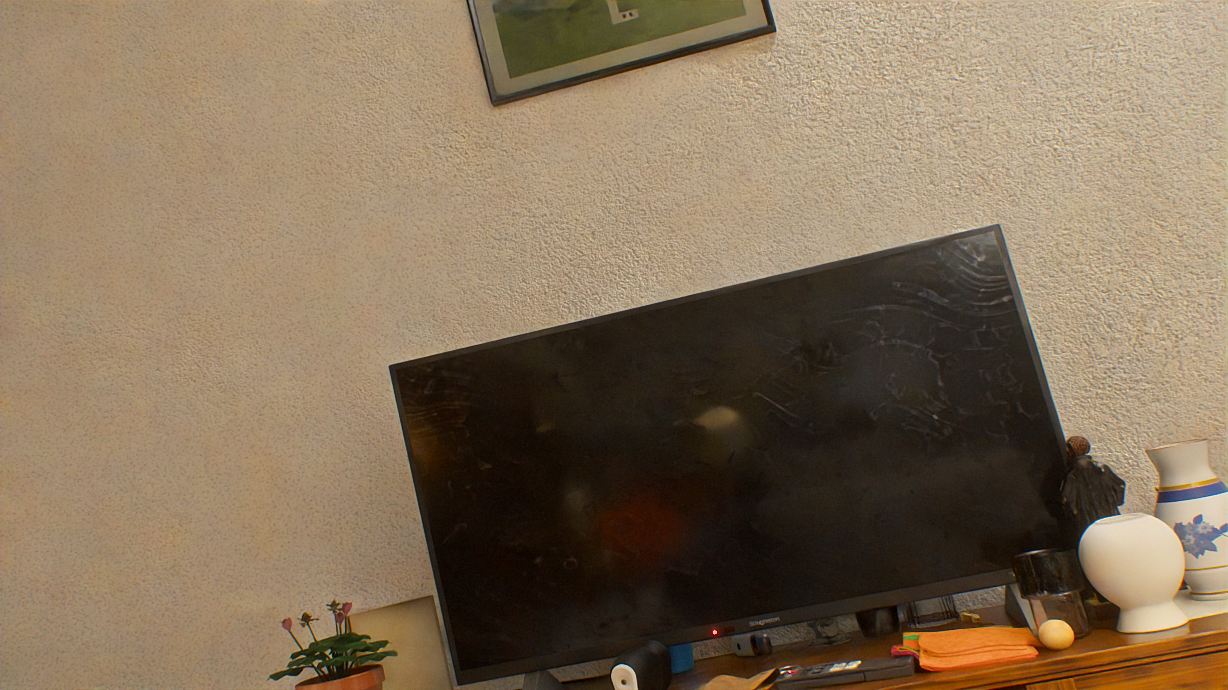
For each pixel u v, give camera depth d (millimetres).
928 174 1944
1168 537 1403
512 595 1765
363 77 2154
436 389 1821
